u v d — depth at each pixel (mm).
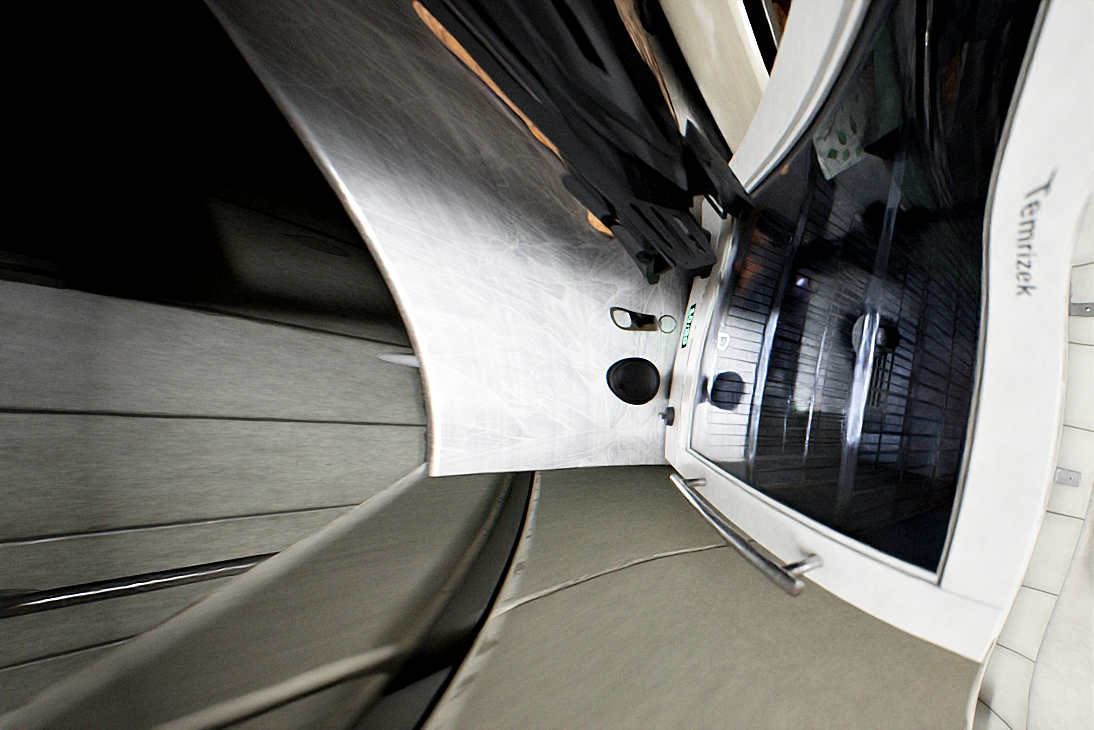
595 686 182
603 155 219
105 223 661
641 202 234
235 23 276
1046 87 121
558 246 324
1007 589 128
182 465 695
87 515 686
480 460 314
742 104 370
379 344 726
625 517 380
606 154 217
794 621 272
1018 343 128
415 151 294
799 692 183
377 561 305
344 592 275
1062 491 442
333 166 282
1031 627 449
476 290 302
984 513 138
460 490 438
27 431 664
